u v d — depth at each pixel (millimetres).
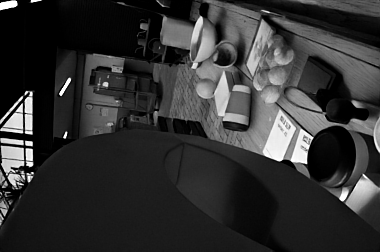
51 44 5741
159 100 8637
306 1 557
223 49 923
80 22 5668
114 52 6050
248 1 842
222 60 929
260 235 62
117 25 5827
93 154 62
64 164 55
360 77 407
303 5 566
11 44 4886
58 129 8865
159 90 8905
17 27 5270
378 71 376
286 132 579
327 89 458
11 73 5097
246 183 71
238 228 72
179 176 98
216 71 1057
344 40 446
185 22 1230
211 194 85
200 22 1121
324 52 492
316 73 486
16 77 5662
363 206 195
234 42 917
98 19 5708
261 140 678
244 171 72
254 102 736
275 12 602
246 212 70
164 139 94
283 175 71
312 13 535
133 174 56
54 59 5880
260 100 706
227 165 79
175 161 87
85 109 11618
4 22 4666
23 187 6506
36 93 6108
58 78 7898
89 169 55
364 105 368
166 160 74
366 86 395
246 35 831
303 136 523
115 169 57
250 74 749
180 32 1248
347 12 443
